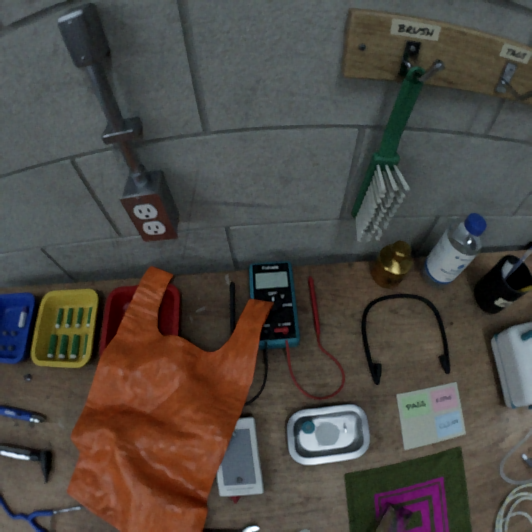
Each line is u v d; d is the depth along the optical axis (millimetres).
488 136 385
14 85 249
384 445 454
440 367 515
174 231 462
